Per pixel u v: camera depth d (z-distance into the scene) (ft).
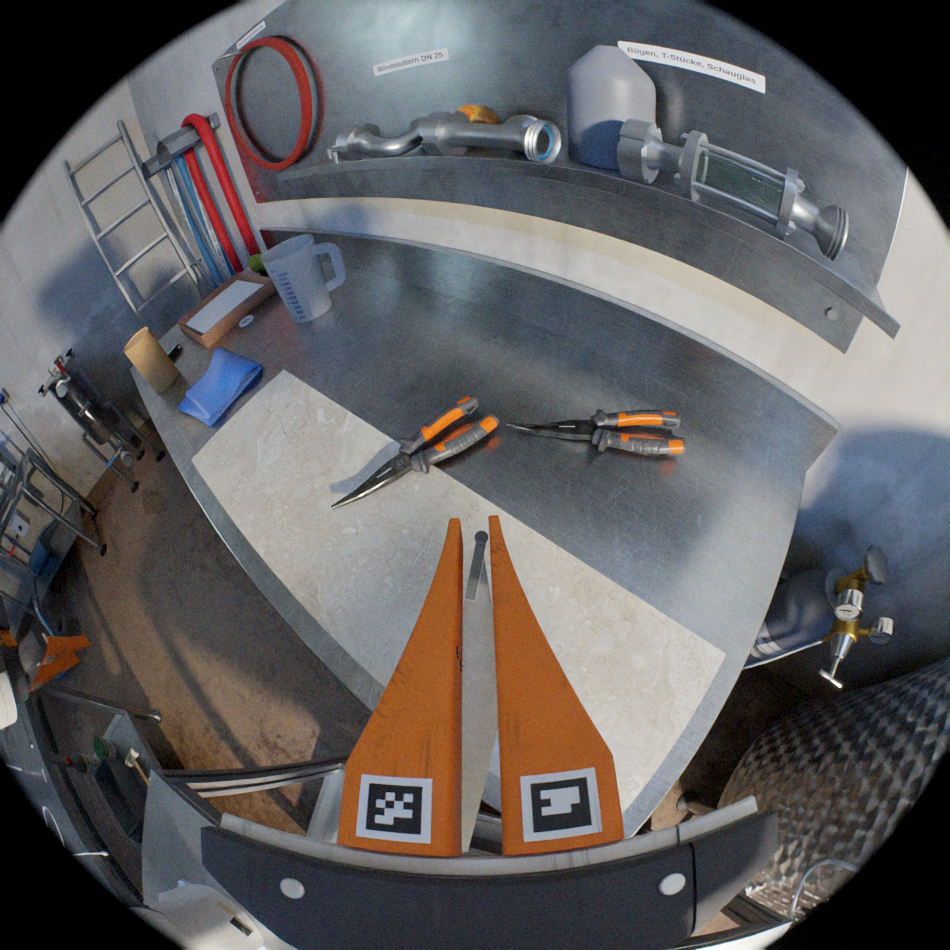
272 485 1.727
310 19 0.748
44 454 4.243
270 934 0.655
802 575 1.706
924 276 0.444
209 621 4.384
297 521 1.613
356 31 0.850
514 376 1.903
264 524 1.624
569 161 0.956
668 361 1.683
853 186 0.463
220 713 3.731
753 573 1.279
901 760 0.558
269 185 2.418
